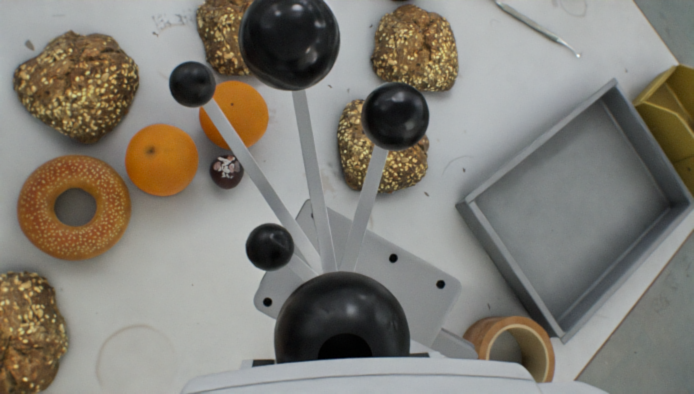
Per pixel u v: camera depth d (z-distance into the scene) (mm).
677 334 1747
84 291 571
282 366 103
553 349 668
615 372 1651
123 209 568
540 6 815
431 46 694
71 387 552
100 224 557
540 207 750
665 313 1746
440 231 703
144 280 591
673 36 1971
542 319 701
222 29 633
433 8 758
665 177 798
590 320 748
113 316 576
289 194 654
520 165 751
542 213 749
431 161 717
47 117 569
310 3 275
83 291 571
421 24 703
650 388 1680
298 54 273
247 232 632
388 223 684
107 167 572
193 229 615
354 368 100
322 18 276
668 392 1699
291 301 259
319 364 103
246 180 642
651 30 877
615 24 855
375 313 247
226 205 630
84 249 550
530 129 771
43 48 596
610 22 853
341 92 696
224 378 101
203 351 596
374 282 264
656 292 1748
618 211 788
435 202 708
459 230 712
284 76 280
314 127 677
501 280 717
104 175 565
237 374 102
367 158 652
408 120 273
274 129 662
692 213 837
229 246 623
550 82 796
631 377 1666
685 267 1803
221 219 626
